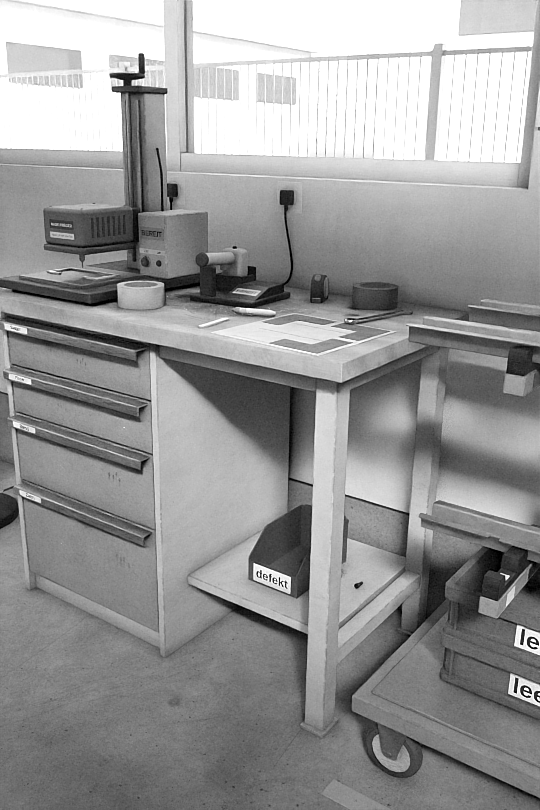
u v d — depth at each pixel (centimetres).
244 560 214.4
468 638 159.0
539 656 151.5
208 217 235.3
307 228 216.3
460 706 159.0
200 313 186.9
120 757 172.5
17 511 282.0
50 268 282.6
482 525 161.2
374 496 225.1
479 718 155.7
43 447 214.8
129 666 202.5
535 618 148.7
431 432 198.4
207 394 198.7
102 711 186.3
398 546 224.4
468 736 151.8
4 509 277.7
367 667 203.7
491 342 132.9
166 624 203.5
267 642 213.2
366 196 203.7
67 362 200.1
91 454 203.5
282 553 215.6
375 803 161.5
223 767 170.3
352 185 205.2
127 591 208.8
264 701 190.7
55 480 215.3
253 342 160.8
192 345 168.0
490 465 201.8
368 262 208.0
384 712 158.8
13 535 268.1
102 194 258.6
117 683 196.1
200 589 212.6
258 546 205.2
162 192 213.9
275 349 155.8
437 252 196.2
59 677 197.9
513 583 146.4
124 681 196.8
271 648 210.7
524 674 153.0
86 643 211.4
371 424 219.7
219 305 196.3
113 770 168.9
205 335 165.9
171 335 170.9
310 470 236.2
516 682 155.8
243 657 206.8
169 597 202.4
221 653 208.3
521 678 154.9
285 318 182.0
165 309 190.7
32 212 280.9
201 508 205.9
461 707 158.7
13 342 211.2
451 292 196.6
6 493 299.6
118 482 199.9
